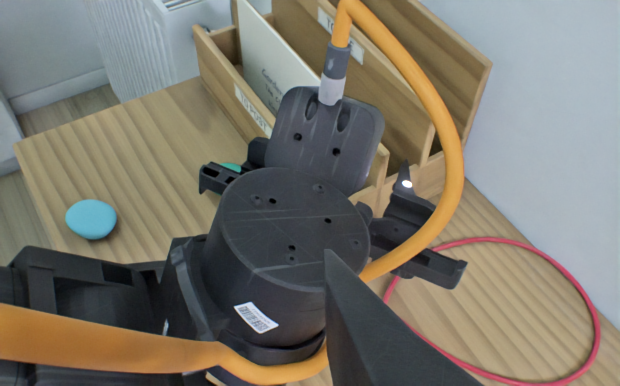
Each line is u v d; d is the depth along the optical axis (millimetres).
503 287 492
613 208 431
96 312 237
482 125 519
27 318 82
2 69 1611
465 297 485
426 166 495
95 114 598
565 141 444
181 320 239
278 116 278
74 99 1771
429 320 471
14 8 1514
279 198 235
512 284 494
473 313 476
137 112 602
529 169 491
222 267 219
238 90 529
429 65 493
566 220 478
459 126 493
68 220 497
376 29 235
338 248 227
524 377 445
